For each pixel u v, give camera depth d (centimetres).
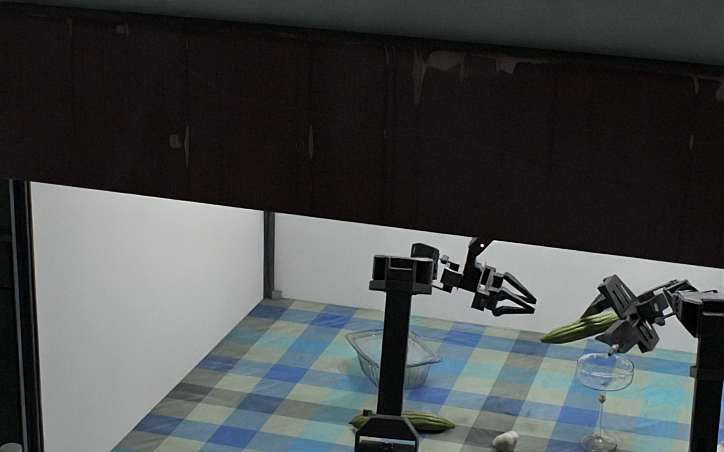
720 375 219.3
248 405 282.1
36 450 230.9
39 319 230.4
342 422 276.3
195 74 35.1
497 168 33.5
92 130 36.4
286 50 34.2
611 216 33.1
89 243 244.6
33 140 37.0
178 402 282.4
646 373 301.2
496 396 289.0
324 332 317.2
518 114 33.0
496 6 33.4
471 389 291.7
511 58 32.7
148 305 271.6
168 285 279.8
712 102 31.6
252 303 328.2
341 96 34.2
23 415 229.5
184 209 283.1
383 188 34.5
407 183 34.3
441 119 33.6
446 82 33.3
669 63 32.3
